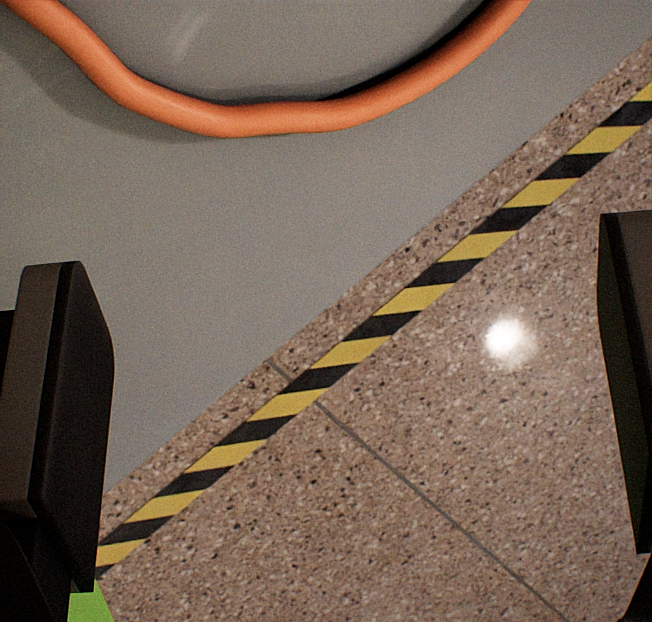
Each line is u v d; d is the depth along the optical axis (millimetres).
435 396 1784
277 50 370
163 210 386
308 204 407
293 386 1658
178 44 356
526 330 1783
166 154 375
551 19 404
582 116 1595
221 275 409
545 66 414
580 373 1887
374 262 433
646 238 160
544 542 2107
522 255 1694
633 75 1590
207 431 1644
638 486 152
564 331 1817
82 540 161
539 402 1886
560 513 2077
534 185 1628
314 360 1649
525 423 1901
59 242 377
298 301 429
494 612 2169
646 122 1645
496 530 2030
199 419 1626
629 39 422
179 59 359
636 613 128
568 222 1694
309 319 436
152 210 384
